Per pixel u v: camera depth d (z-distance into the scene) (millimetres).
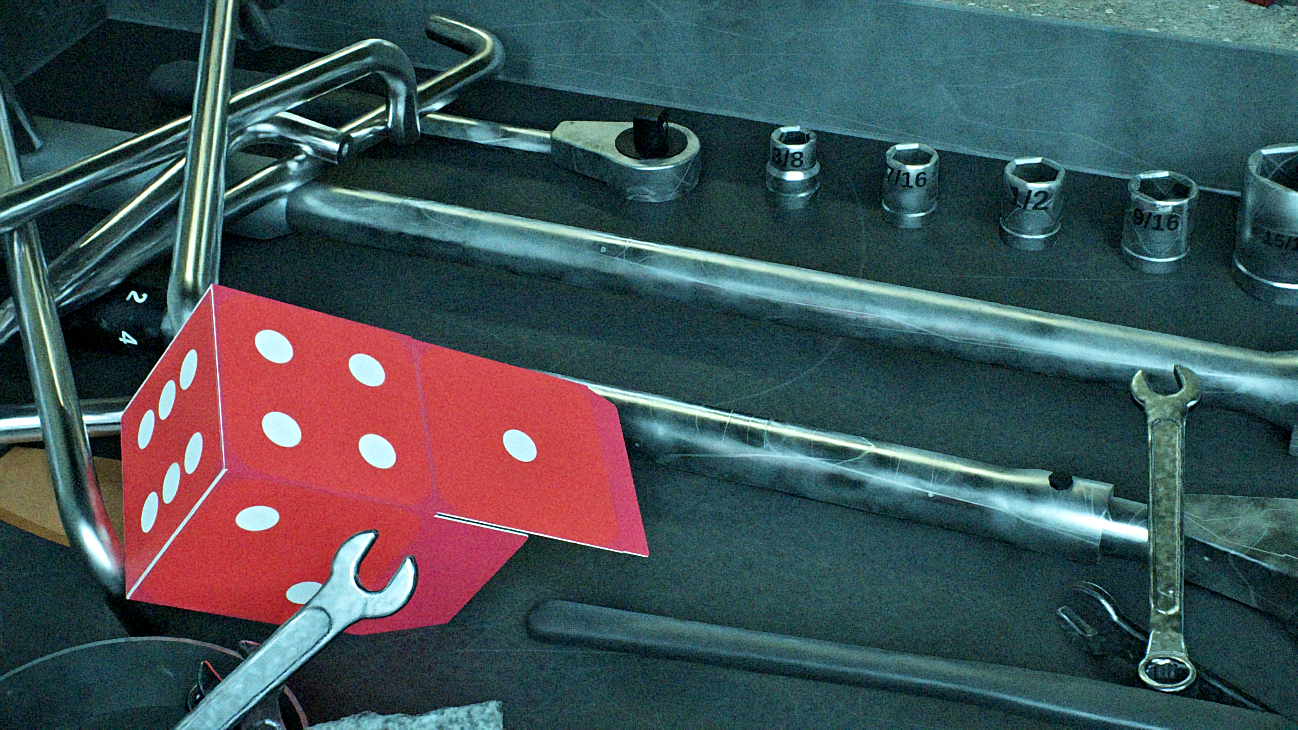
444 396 462
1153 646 437
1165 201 582
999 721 443
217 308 437
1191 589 478
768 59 666
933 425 534
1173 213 583
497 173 653
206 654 440
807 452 497
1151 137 632
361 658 464
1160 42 614
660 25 674
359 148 617
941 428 533
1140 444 526
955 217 624
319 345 448
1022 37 630
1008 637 465
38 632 473
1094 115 635
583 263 576
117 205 625
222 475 412
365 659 463
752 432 503
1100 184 640
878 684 435
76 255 536
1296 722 441
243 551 434
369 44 595
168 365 452
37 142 623
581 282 581
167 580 437
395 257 610
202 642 440
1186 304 581
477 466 454
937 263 602
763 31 661
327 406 438
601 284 578
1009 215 604
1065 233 615
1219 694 435
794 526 500
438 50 712
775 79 670
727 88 678
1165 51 615
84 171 534
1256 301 581
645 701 450
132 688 448
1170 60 616
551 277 584
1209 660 458
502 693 453
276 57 727
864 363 559
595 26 684
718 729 443
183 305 473
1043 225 602
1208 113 621
